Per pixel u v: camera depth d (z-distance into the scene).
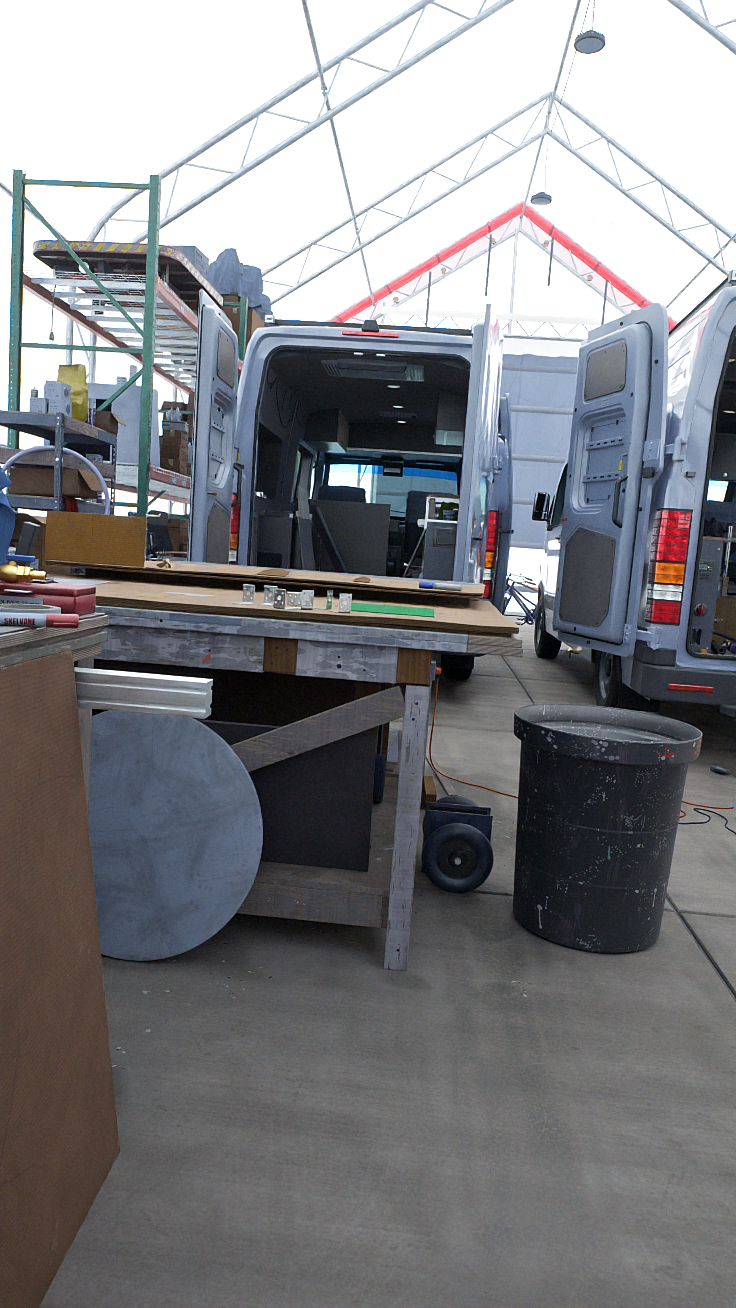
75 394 5.948
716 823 3.682
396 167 11.565
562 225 15.340
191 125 8.313
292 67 8.296
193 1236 1.306
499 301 15.786
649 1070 1.827
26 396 8.283
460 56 9.754
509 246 15.655
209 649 2.123
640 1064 1.847
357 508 8.509
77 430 5.643
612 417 5.018
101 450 7.745
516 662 8.976
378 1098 1.670
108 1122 1.430
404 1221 1.365
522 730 2.423
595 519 5.066
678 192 11.827
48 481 5.573
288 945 2.282
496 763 4.481
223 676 3.075
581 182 13.516
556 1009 2.052
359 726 2.120
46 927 1.241
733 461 7.785
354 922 2.220
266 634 2.086
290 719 3.070
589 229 14.750
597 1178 1.492
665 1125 1.648
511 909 2.622
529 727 2.387
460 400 7.051
